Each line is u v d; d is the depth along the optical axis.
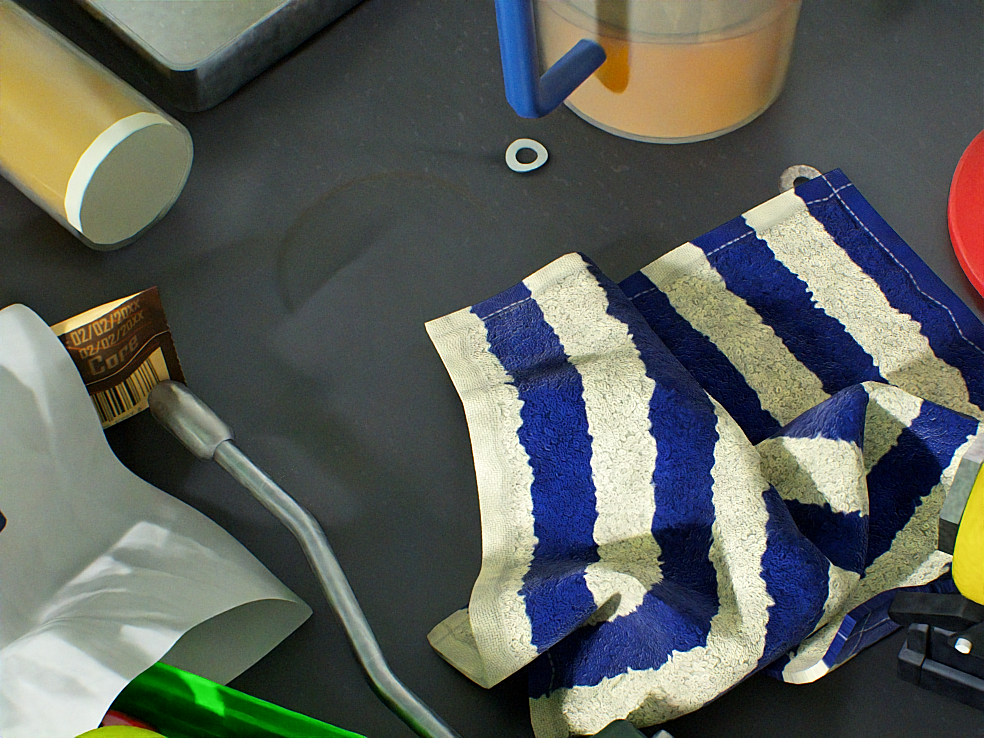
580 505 0.701
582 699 0.673
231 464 0.710
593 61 0.760
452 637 0.690
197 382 0.751
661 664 0.659
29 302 0.769
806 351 0.750
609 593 0.653
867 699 0.687
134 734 0.586
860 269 0.768
